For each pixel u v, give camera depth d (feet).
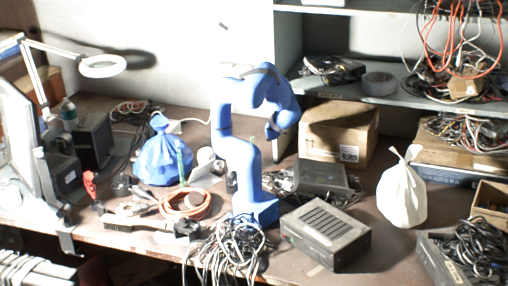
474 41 7.231
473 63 6.980
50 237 8.673
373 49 7.709
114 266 9.632
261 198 6.600
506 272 5.334
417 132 7.378
